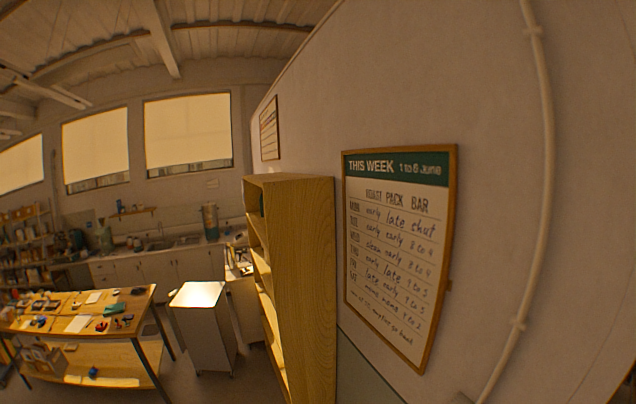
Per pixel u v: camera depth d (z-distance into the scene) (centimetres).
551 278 25.7
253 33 260.9
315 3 203.9
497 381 34.4
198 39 248.4
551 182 24.3
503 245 37.0
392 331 75.3
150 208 310.2
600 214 15.7
